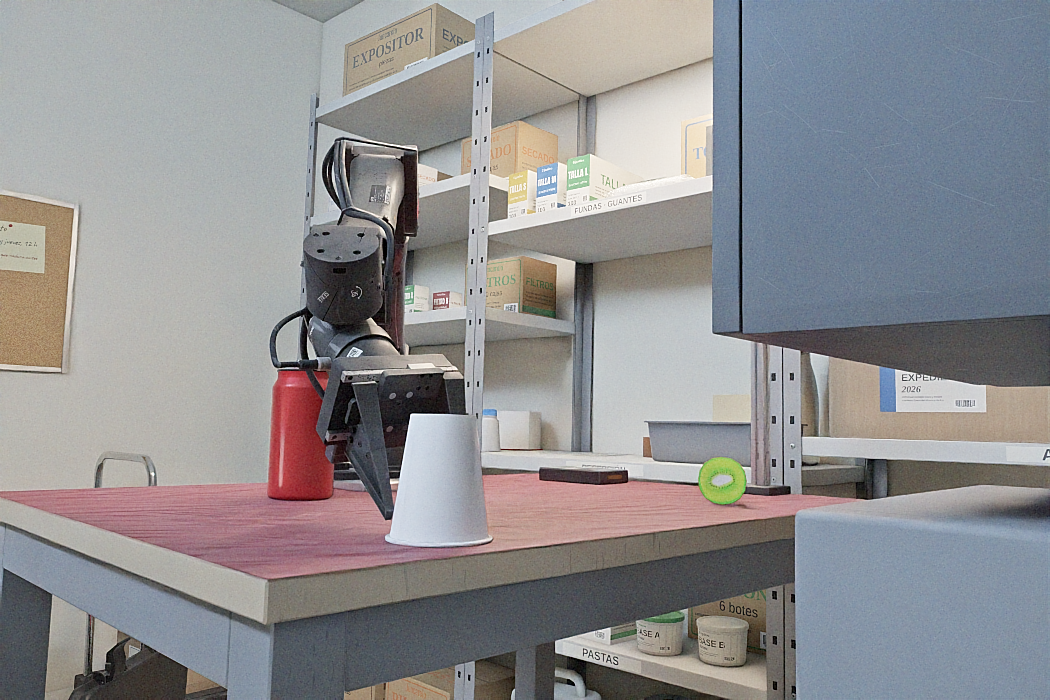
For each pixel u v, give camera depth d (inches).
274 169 126.20
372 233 26.64
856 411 55.33
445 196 85.16
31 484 99.68
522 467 72.79
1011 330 16.05
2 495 33.46
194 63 117.49
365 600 18.88
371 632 19.41
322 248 25.64
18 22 100.99
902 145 15.87
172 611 21.27
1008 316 14.38
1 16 99.65
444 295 91.78
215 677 19.27
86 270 105.46
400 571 19.61
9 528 32.85
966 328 15.91
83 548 25.33
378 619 19.57
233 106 121.65
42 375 101.13
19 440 98.95
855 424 55.29
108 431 106.52
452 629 21.15
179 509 29.93
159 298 112.22
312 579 17.95
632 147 88.81
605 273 89.82
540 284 89.60
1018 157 14.49
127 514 28.01
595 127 92.61
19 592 33.51
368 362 24.98
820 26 17.22
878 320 15.89
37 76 102.28
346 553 20.84
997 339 17.57
